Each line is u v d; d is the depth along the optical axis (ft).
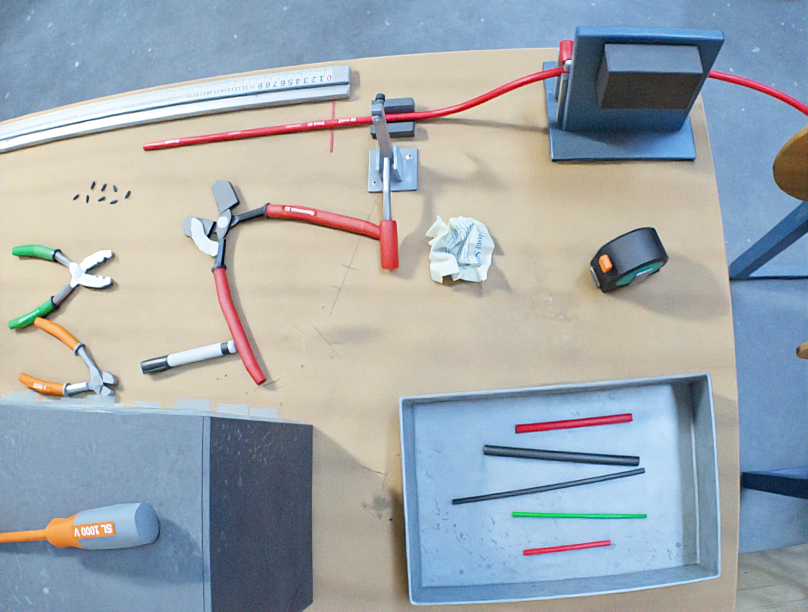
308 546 2.096
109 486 1.431
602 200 2.250
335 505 2.161
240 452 1.589
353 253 2.333
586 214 2.248
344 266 2.328
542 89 2.368
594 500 2.038
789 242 3.875
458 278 2.191
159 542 1.387
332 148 2.431
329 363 2.264
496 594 1.882
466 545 2.065
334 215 2.322
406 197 2.350
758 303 4.923
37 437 1.484
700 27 5.486
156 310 2.398
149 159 2.544
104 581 1.384
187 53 6.176
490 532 2.063
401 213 2.340
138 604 1.362
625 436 2.067
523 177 2.306
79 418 1.477
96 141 2.611
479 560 2.049
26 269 2.535
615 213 2.235
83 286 2.470
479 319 2.225
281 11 6.115
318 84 2.458
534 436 2.108
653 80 1.708
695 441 2.019
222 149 2.500
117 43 6.375
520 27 5.711
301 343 2.292
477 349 2.205
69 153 2.623
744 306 4.936
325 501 2.168
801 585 3.248
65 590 1.392
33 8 6.803
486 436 2.130
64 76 6.408
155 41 6.285
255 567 1.625
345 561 2.117
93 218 2.528
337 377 2.250
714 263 2.151
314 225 2.376
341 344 2.272
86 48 6.444
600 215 2.241
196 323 2.363
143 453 1.435
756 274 4.876
